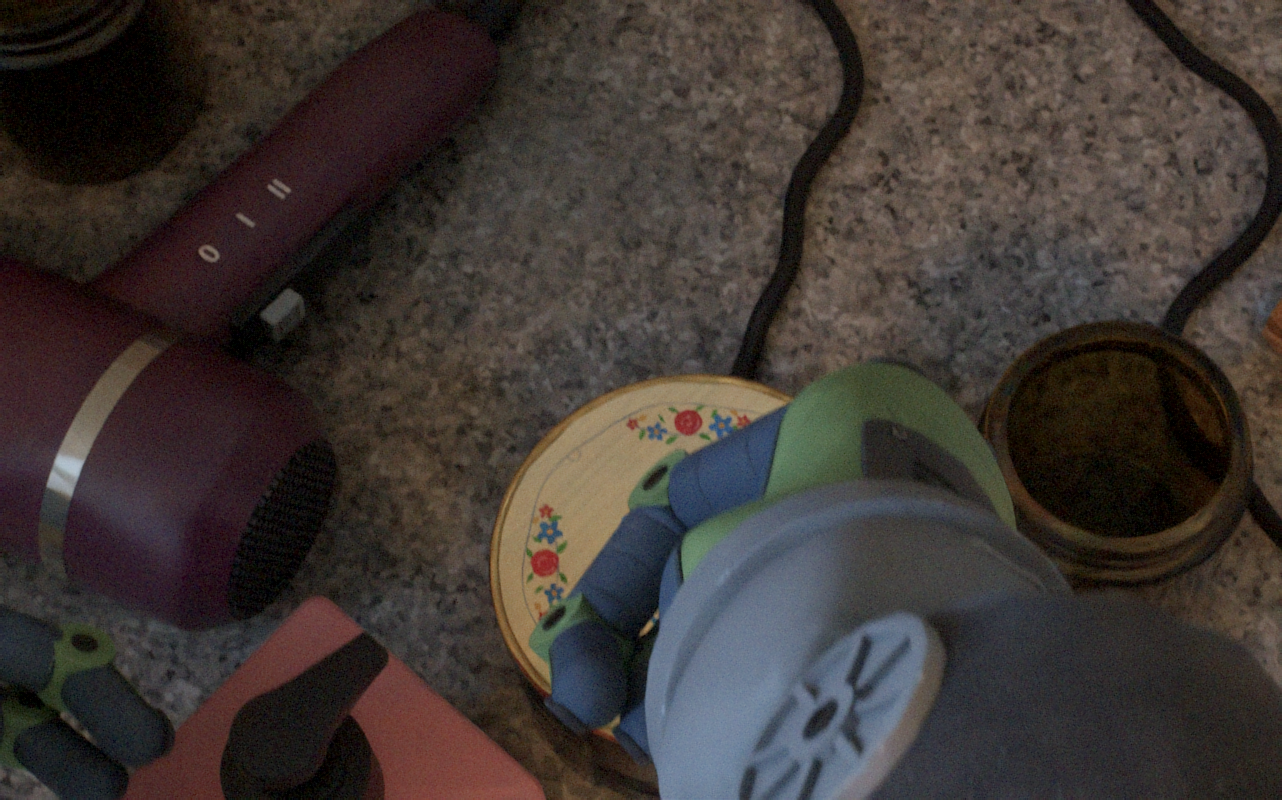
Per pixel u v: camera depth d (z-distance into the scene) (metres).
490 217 0.870
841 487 0.410
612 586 0.545
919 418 0.483
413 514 0.831
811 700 0.331
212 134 0.887
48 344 0.774
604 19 0.898
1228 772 0.305
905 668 0.320
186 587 0.765
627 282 0.859
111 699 0.626
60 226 0.876
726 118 0.881
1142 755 0.303
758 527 0.406
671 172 0.874
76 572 0.779
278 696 0.617
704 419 0.777
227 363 0.785
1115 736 0.304
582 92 0.887
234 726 0.615
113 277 0.814
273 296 0.823
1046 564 0.409
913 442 0.470
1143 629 0.320
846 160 0.873
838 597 0.355
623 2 0.900
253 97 0.892
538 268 0.862
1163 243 0.856
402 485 0.835
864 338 0.847
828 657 0.336
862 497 0.404
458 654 0.812
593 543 0.764
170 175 0.882
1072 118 0.875
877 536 0.371
